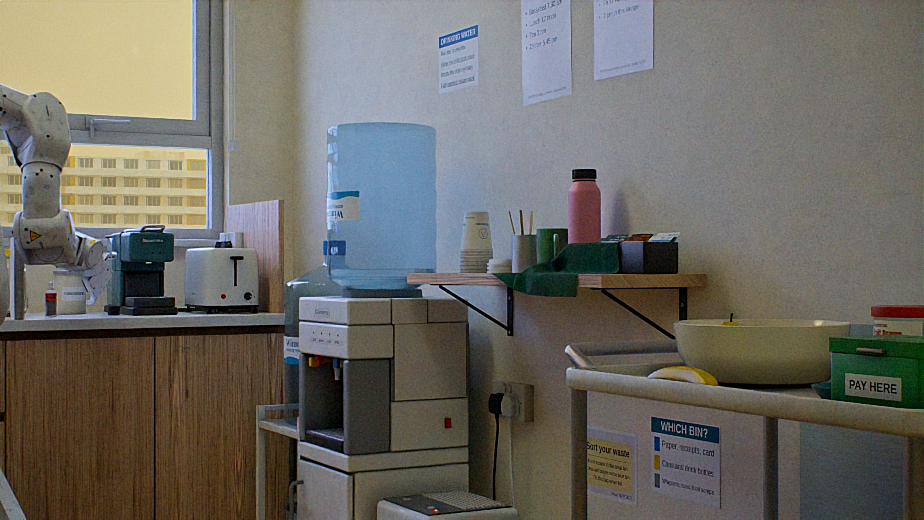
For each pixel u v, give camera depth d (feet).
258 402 12.365
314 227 13.878
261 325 12.509
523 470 10.157
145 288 12.650
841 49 7.219
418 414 10.318
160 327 11.890
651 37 8.724
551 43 9.804
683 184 8.431
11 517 9.611
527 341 10.106
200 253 12.597
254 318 12.311
